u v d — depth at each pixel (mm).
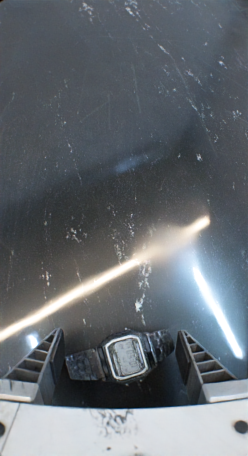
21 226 199
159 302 202
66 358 157
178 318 202
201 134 256
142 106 254
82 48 269
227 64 305
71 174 218
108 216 214
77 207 211
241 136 266
